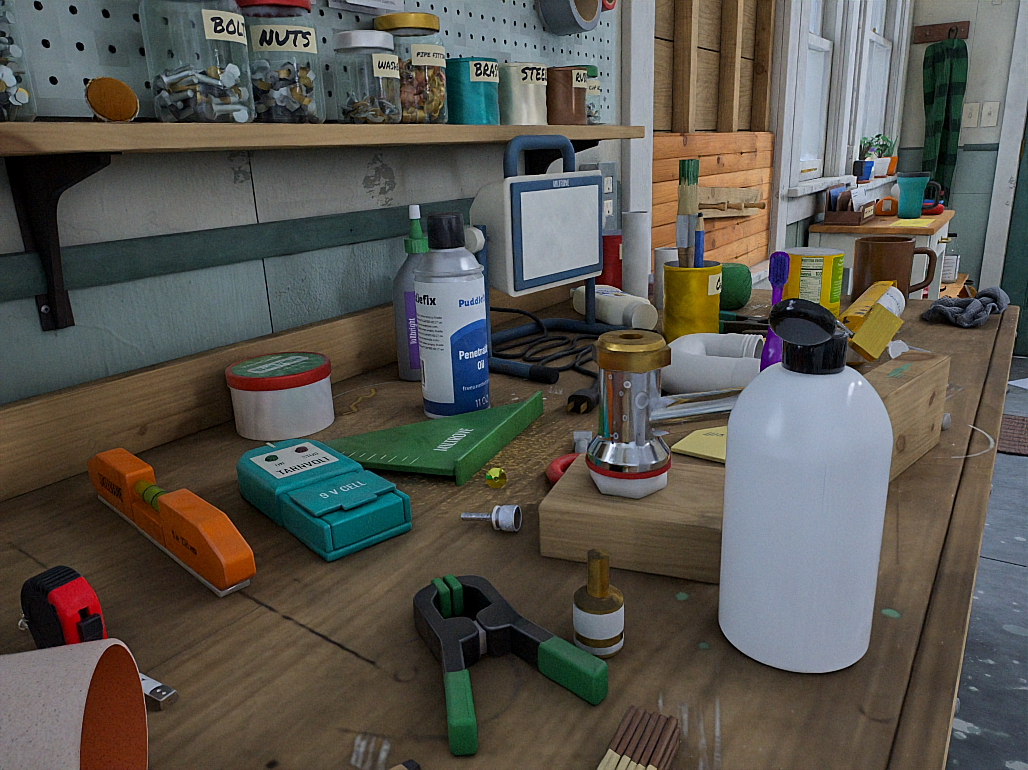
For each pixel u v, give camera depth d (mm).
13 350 597
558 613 419
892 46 3714
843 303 1169
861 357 789
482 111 895
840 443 327
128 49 617
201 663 389
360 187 879
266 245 773
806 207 2532
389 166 914
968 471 574
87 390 629
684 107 1703
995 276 3975
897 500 533
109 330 659
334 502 495
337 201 853
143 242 668
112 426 651
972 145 3889
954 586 430
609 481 471
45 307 609
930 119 3878
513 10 1038
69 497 591
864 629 363
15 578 477
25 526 546
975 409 703
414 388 831
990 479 563
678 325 942
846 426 328
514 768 316
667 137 1576
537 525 518
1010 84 3726
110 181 642
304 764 322
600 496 475
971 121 3863
